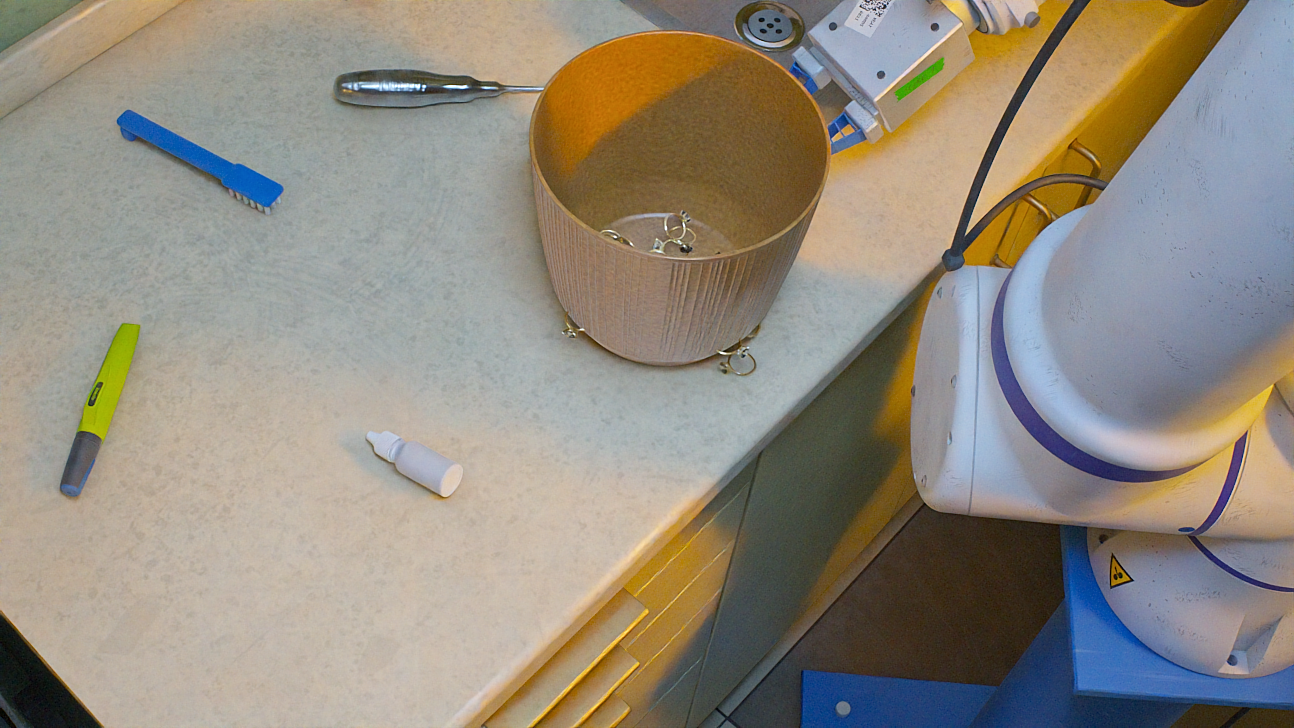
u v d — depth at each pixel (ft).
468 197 3.651
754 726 6.016
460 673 2.986
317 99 3.797
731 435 3.328
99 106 3.745
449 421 3.304
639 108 3.410
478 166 3.706
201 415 3.273
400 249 3.553
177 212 3.574
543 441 3.290
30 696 5.603
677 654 4.497
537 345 3.428
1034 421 2.691
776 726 6.021
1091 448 2.614
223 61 3.852
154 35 3.890
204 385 3.315
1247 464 2.874
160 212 3.571
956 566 6.464
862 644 6.240
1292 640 3.369
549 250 3.197
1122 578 3.478
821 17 4.834
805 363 3.444
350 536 3.137
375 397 3.326
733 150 3.461
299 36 3.915
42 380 3.296
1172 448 2.590
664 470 3.269
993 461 2.888
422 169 3.690
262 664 2.969
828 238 3.648
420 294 3.485
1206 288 2.073
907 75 3.356
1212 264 2.024
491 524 3.172
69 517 3.117
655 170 3.564
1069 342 2.521
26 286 3.431
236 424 3.266
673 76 3.348
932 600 6.369
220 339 3.384
